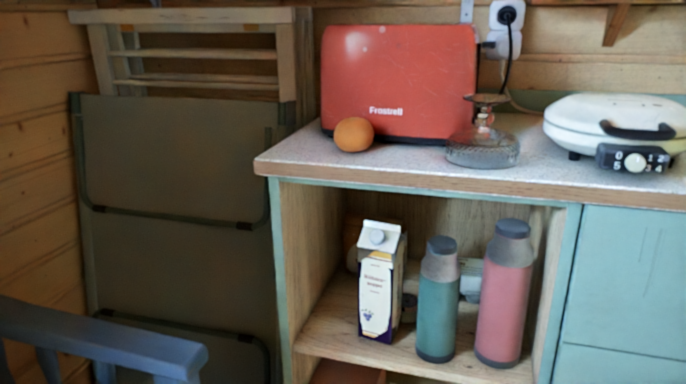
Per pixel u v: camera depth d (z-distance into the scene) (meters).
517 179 0.635
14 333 0.701
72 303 1.199
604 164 0.624
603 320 0.680
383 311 0.872
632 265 0.641
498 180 0.641
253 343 1.059
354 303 1.024
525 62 0.994
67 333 0.682
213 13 0.981
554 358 0.817
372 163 0.704
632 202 0.603
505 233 0.756
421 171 0.669
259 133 0.997
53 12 1.074
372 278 0.856
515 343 0.815
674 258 0.622
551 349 0.742
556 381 0.737
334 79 0.797
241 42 1.150
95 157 1.127
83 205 1.148
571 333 0.701
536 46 0.976
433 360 0.843
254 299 1.078
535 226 0.968
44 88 1.068
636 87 0.953
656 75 0.936
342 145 0.745
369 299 0.875
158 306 1.153
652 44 0.919
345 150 0.752
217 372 1.145
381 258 0.834
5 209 1.005
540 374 0.763
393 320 0.885
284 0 1.087
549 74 0.988
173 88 1.248
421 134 0.774
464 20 0.990
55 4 1.079
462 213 1.125
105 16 1.053
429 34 0.721
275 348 1.092
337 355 0.882
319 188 0.975
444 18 1.005
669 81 0.933
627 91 0.959
